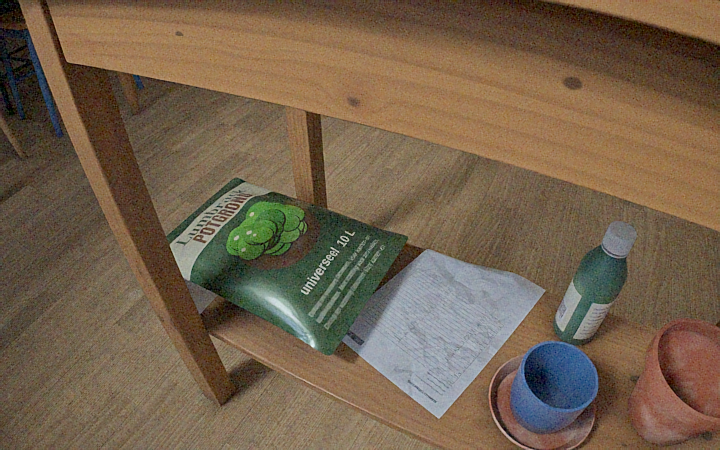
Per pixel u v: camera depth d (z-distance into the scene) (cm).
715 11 10.2
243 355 85.2
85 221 115.8
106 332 88.1
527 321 66.7
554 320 65.0
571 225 112.5
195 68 26.6
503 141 19.9
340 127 150.4
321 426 74.3
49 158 142.3
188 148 142.8
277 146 142.1
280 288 62.7
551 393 56.2
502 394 57.1
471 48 17.9
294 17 21.0
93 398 76.2
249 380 81.0
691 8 10.5
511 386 54.6
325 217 73.0
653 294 94.0
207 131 150.9
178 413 75.2
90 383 78.6
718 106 14.1
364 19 19.4
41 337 86.1
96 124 39.1
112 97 39.8
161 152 141.6
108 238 110.5
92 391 77.3
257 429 73.6
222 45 24.4
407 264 76.3
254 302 62.7
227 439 71.9
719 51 13.0
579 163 18.6
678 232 109.6
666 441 47.9
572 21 15.2
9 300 93.5
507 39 16.9
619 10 11.7
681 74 14.2
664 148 16.2
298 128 76.1
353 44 20.5
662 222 112.9
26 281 98.4
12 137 135.3
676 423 43.8
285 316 61.0
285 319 60.9
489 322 66.8
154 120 159.0
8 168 138.7
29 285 97.4
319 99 23.6
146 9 25.4
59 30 31.6
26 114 172.0
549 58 16.5
